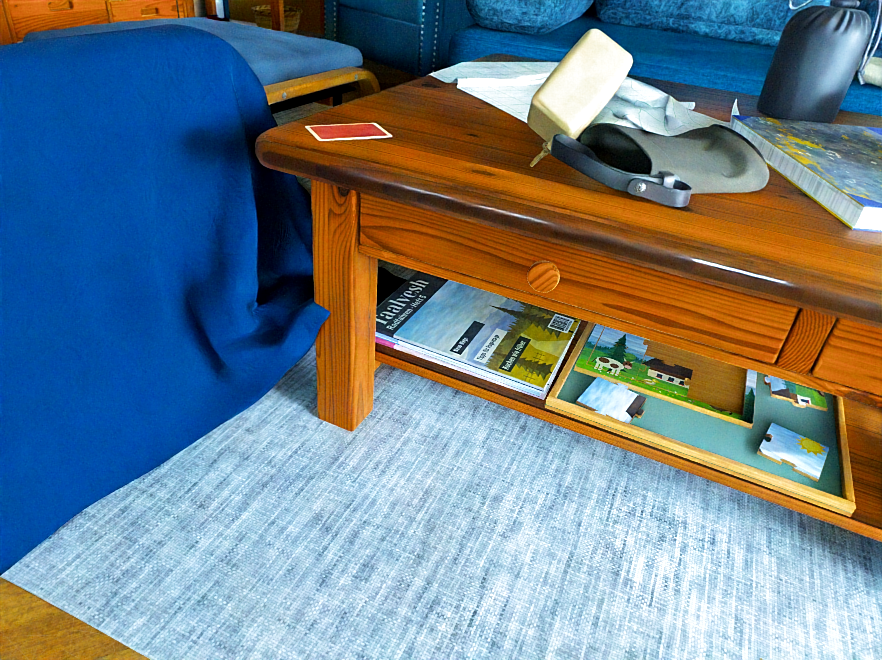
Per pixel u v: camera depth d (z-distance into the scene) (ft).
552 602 2.427
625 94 3.440
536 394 2.864
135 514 2.611
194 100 2.599
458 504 2.798
